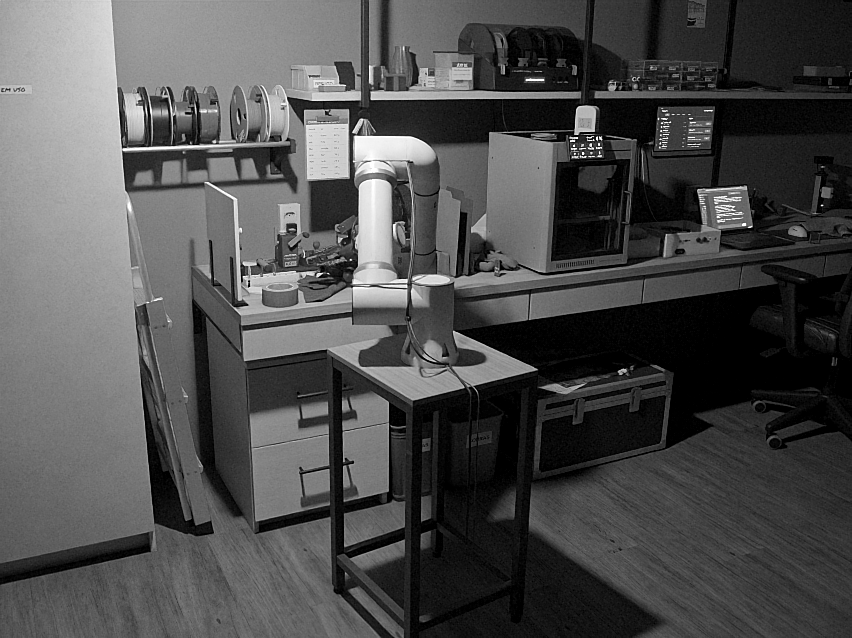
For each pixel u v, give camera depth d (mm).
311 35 3020
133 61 2776
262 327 2548
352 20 3073
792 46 4085
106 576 2570
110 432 2517
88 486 2531
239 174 3040
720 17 3835
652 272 3186
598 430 3282
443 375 2135
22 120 2186
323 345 2656
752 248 3465
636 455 3426
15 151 2198
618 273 3112
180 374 3141
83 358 2423
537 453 3170
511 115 3479
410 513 2072
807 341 3362
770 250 3469
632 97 3372
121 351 2468
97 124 2272
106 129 2286
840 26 4199
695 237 3341
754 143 4140
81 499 2531
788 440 3576
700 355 4367
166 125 2685
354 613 2433
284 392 2715
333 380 2315
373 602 2484
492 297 2896
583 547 2781
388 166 2289
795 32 4070
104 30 2216
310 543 2776
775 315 3478
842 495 3126
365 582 2352
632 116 3759
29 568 2575
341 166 2948
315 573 2616
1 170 2195
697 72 3859
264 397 2688
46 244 2295
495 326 3729
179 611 2420
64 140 2245
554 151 2870
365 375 2153
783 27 4026
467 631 2365
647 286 3203
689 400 3978
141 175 2887
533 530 2877
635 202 3898
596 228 3289
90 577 2562
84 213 2319
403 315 2152
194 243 3034
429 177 2354
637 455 3426
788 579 2615
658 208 3971
